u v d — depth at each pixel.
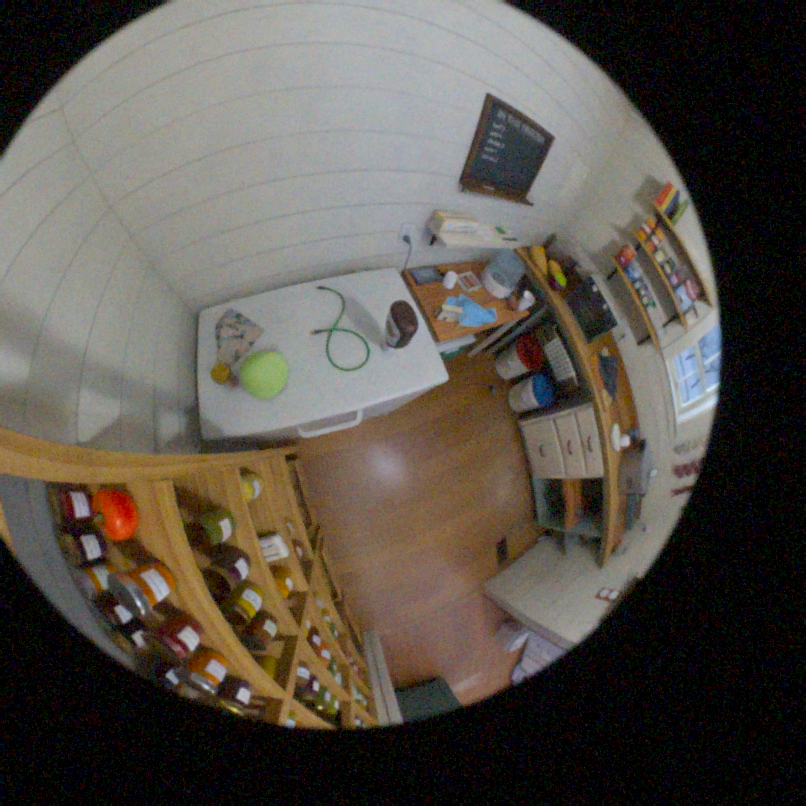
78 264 0.257
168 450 0.526
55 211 0.132
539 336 1.344
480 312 0.936
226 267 0.787
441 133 0.435
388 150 0.501
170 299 0.746
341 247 0.873
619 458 0.413
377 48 0.171
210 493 0.406
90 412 0.269
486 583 0.774
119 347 0.421
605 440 0.501
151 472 0.191
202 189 0.468
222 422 0.663
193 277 0.764
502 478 1.234
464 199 0.713
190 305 0.899
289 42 0.138
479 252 1.078
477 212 0.787
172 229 0.540
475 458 1.332
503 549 0.927
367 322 0.827
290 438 1.431
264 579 0.310
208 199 0.510
